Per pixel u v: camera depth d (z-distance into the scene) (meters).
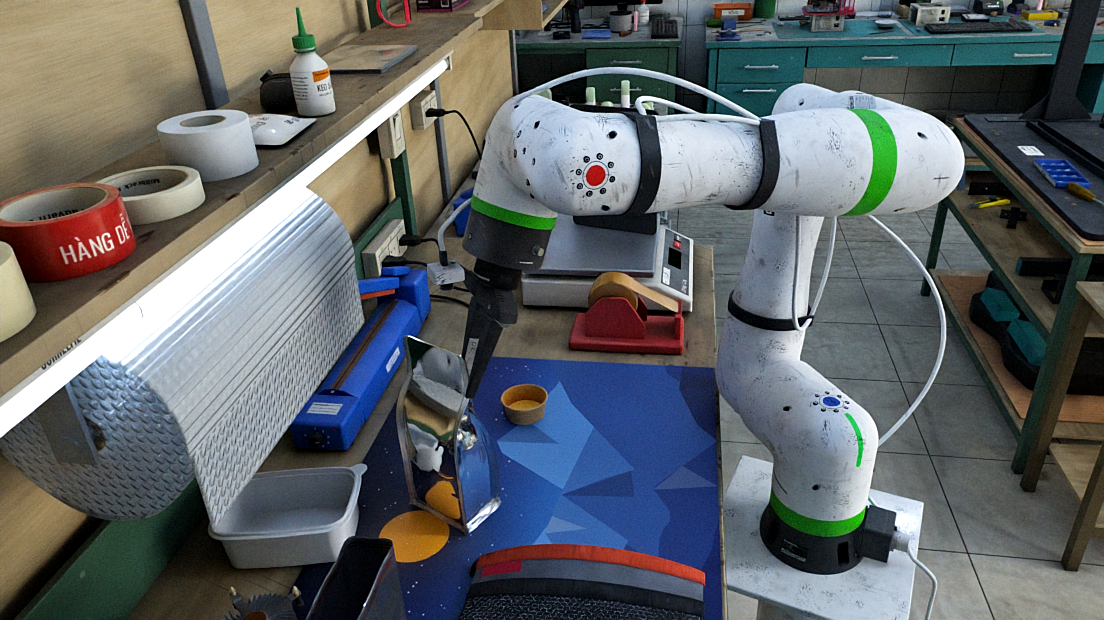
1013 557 2.108
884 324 3.158
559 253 1.636
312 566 1.048
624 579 0.951
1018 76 4.489
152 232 0.718
